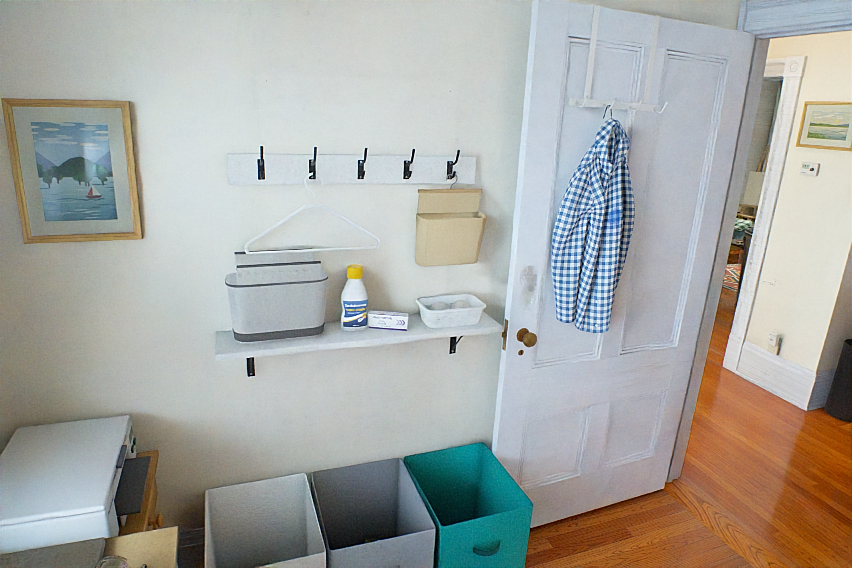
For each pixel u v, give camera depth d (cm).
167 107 144.8
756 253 360.5
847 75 297.4
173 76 143.1
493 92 175.4
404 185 174.4
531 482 218.6
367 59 159.0
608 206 182.9
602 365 213.2
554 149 176.0
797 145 327.4
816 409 333.4
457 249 179.0
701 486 257.5
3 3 125.4
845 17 163.3
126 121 140.5
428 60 165.2
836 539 223.4
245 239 162.3
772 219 348.9
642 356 220.5
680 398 238.0
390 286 183.2
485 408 212.6
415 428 204.0
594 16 167.2
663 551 216.3
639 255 205.3
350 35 155.4
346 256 174.8
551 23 162.7
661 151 194.7
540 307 193.2
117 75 138.5
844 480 263.4
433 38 163.8
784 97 333.2
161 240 154.2
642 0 184.0
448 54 166.8
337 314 179.6
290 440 187.4
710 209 211.0
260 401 179.3
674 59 185.2
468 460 212.7
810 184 323.4
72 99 134.9
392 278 182.6
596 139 174.1
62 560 107.7
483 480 214.1
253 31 146.5
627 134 186.3
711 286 229.3
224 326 167.8
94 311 153.5
